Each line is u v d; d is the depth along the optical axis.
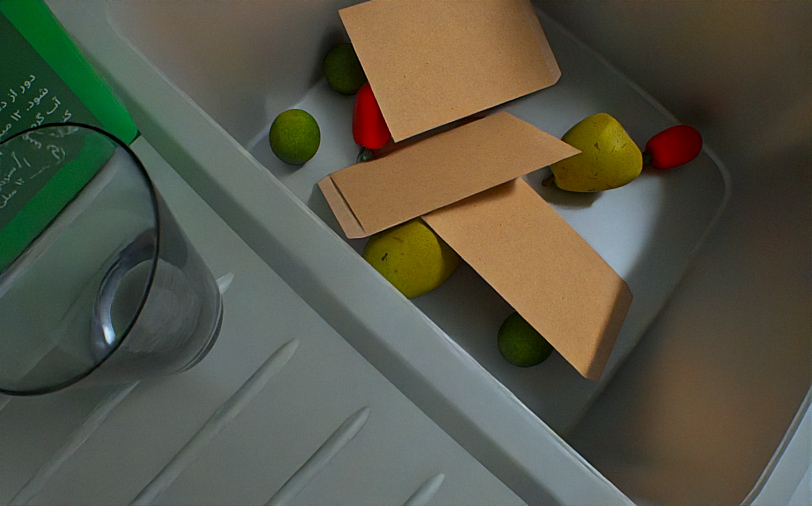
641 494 0.292
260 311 0.242
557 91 0.598
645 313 0.532
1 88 0.166
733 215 0.526
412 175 0.503
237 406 0.228
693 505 0.247
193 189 0.256
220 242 0.250
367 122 0.525
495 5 0.552
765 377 0.282
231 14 0.401
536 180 0.566
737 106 0.511
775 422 0.244
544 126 0.584
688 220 0.562
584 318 0.479
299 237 0.245
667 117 0.597
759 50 0.443
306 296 0.243
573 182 0.522
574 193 0.564
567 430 0.497
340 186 0.523
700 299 0.456
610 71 0.610
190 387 0.232
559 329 0.458
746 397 0.285
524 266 0.479
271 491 0.221
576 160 0.508
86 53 0.270
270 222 0.247
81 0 0.281
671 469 0.300
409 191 0.478
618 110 0.595
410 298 0.490
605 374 0.514
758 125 0.506
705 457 0.279
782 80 0.446
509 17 0.557
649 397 0.406
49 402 0.226
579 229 0.553
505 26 0.556
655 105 0.600
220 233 0.251
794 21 0.394
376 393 0.235
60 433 0.222
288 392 0.233
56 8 0.279
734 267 0.435
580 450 0.439
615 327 0.495
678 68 0.537
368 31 0.509
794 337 0.282
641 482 0.311
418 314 0.239
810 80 0.421
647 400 0.405
